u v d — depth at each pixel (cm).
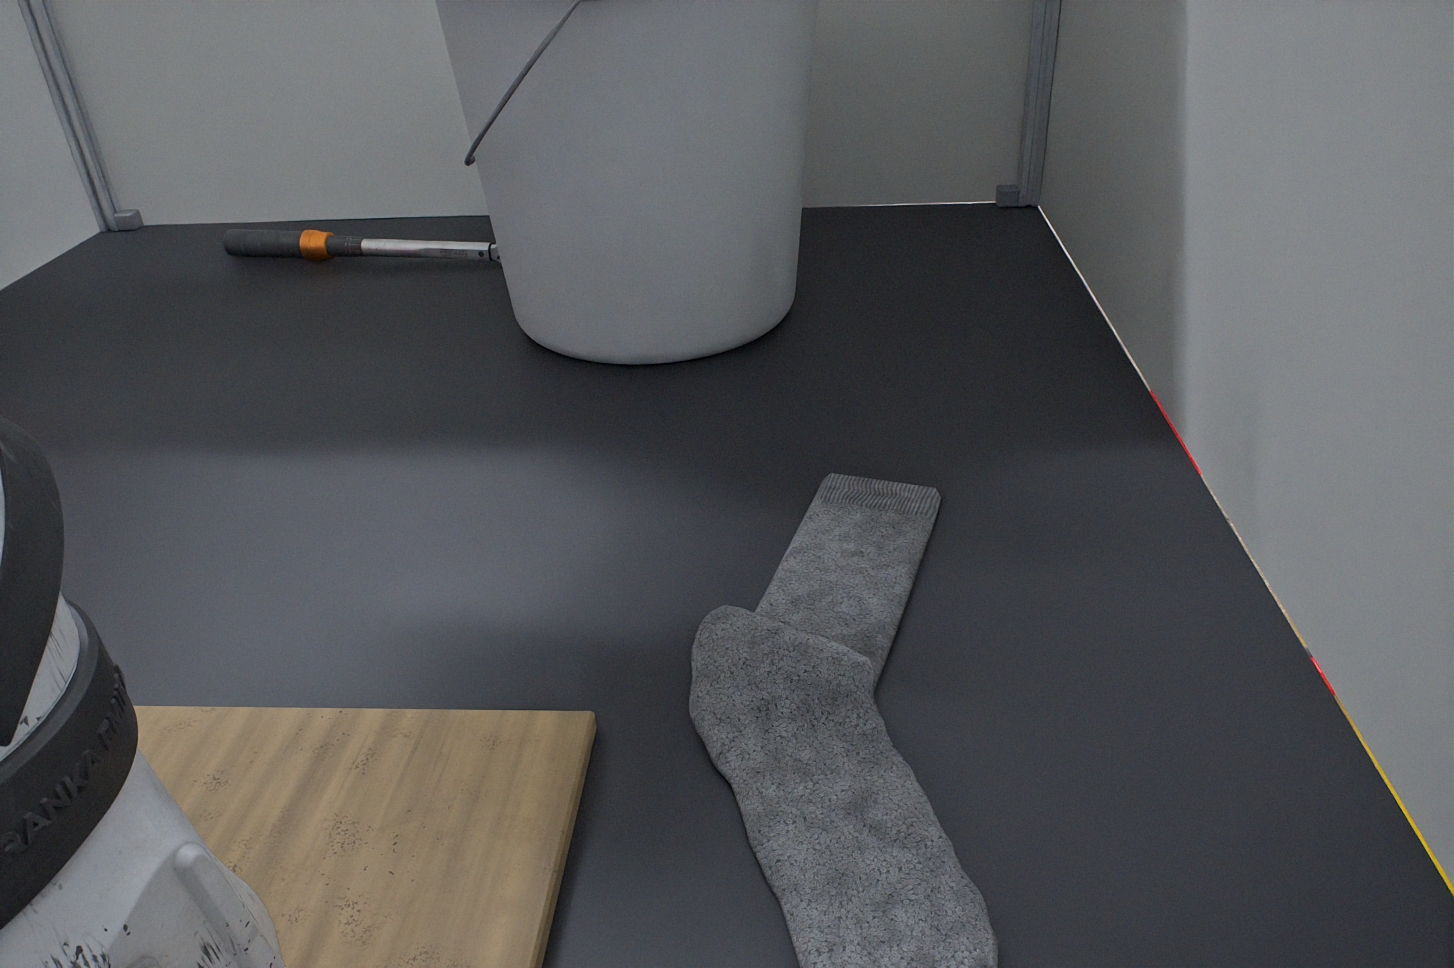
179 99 107.9
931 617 52.6
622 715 47.8
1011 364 76.1
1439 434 38.9
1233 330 57.7
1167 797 42.4
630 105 66.7
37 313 94.1
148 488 67.0
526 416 72.9
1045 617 52.2
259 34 104.2
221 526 62.8
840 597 52.9
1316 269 48.2
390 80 105.6
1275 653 49.2
